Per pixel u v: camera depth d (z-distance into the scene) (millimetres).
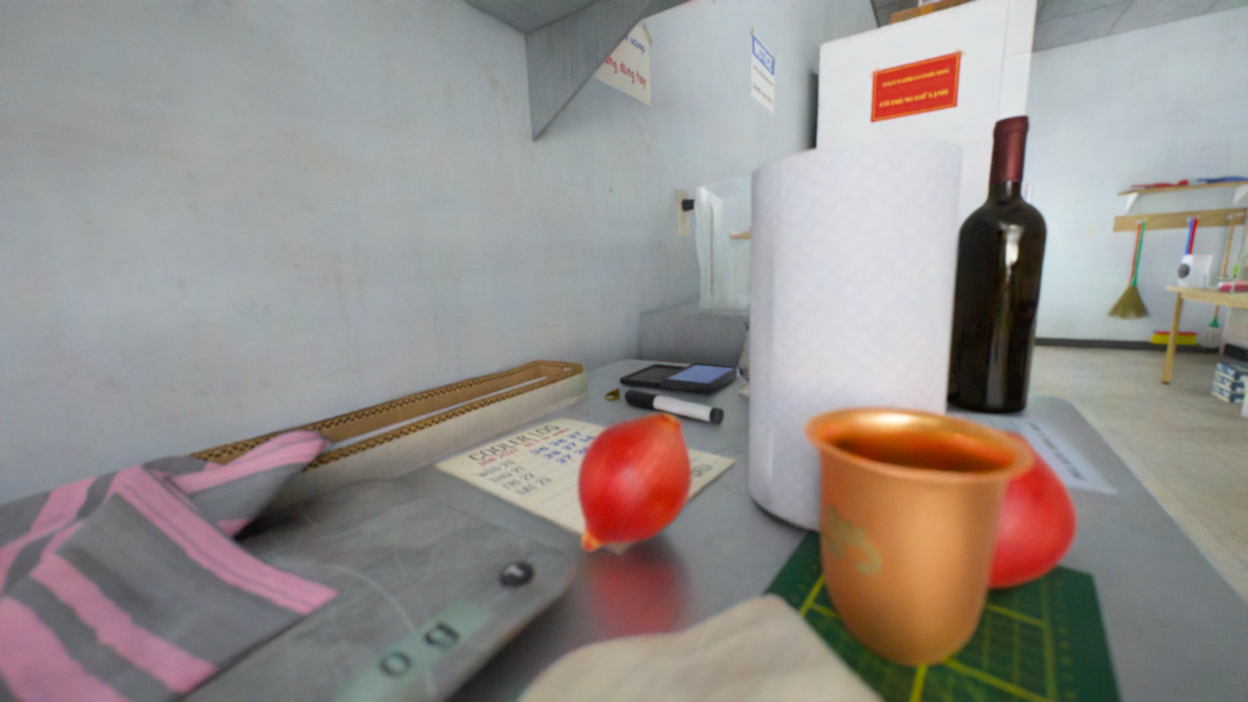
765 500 321
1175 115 4281
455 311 657
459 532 283
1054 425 456
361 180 539
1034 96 4776
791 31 1925
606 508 264
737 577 259
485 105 677
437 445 440
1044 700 178
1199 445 2456
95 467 380
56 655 196
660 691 189
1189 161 4283
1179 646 201
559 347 847
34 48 341
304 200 492
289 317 488
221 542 265
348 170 527
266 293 470
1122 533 282
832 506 201
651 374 731
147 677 185
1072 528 217
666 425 287
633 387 670
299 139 485
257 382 468
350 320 539
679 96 1162
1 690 182
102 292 377
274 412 482
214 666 188
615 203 963
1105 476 352
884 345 264
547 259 806
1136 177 4483
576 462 414
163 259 405
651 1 606
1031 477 220
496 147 698
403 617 215
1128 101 4426
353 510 316
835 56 1995
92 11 362
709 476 375
